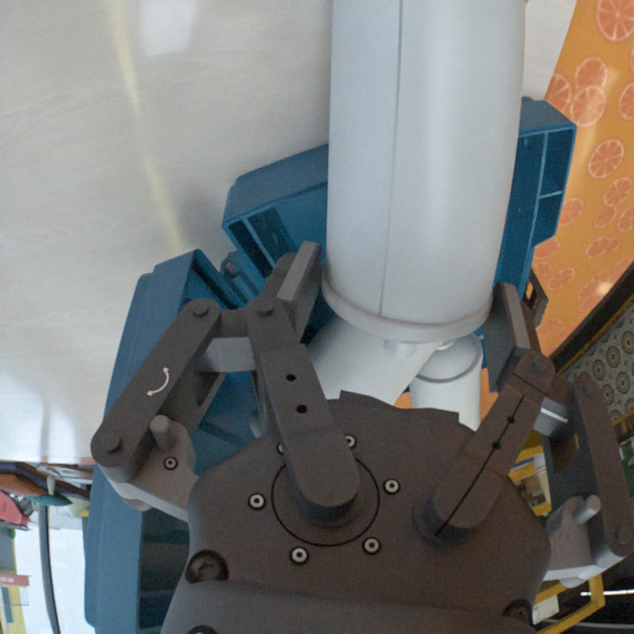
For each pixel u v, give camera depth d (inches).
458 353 11.89
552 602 37.73
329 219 5.39
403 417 3.71
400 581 2.53
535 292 10.52
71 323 10.60
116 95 5.53
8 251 7.61
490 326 5.66
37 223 7.27
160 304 6.47
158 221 8.26
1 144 5.32
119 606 4.15
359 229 4.79
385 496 3.09
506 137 4.01
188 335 4.22
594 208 10.18
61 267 8.62
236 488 3.04
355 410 3.73
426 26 3.23
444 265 4.62
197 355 4.13
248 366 4.86
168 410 3.68
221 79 5.86
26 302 9.32
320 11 5.08
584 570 2.76
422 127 3.82
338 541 2.77
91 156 6.40
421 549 2.73
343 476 2.86
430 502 2.80
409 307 4.95
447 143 3.86
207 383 4.73
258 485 3.08
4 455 22.20
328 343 9.33
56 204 7.04
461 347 12.00
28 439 18.94
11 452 21.16
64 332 10.89
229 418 10.12
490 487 2.80
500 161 4.13
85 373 13.24
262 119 6.72
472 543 2.76
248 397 11.24
